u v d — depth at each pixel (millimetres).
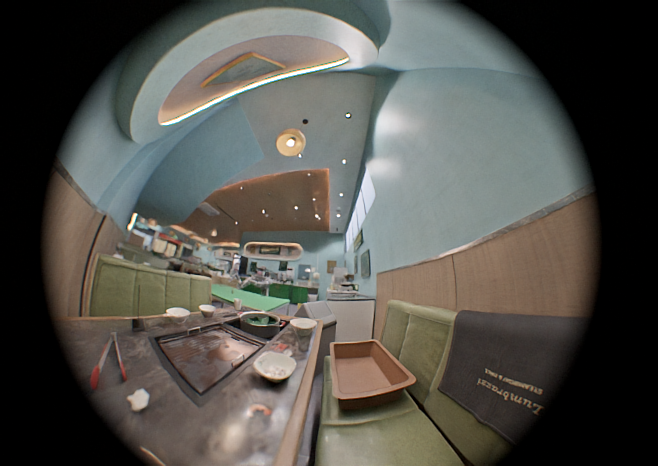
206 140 838
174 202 1131
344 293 2195
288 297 4240
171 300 437
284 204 3692
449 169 283
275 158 1926
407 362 311
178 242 5469
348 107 927
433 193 448
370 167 1489
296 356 317
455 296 278
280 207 3883
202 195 1585
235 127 985
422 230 594
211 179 1486
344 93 714
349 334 1176
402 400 152
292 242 5537
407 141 532
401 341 450
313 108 981
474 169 149
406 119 422
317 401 386
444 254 388
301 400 117
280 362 243
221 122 761
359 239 2346
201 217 4107
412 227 708
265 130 1274
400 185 805
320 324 714
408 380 197
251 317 636
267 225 5256
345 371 457
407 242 779
